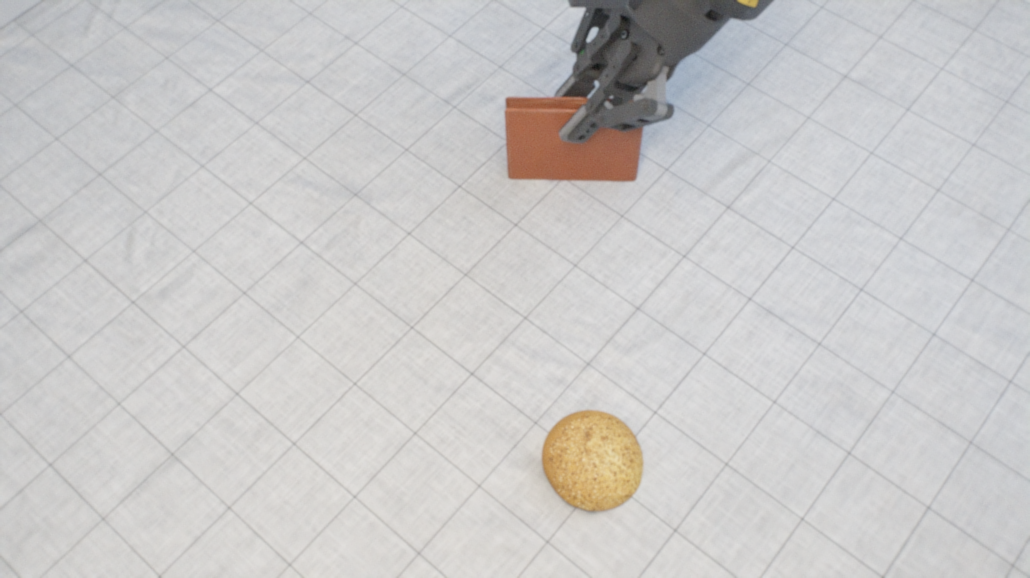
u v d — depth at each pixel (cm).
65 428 75.5
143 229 85.0
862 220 83.7
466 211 85.1
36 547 70.8
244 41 96.3
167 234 84.6
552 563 69.3
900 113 89.6
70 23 98.1
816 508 70.9
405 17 97.4
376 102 91.8
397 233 84.1
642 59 71.9
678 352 77.6
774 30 95.3
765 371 76.6
